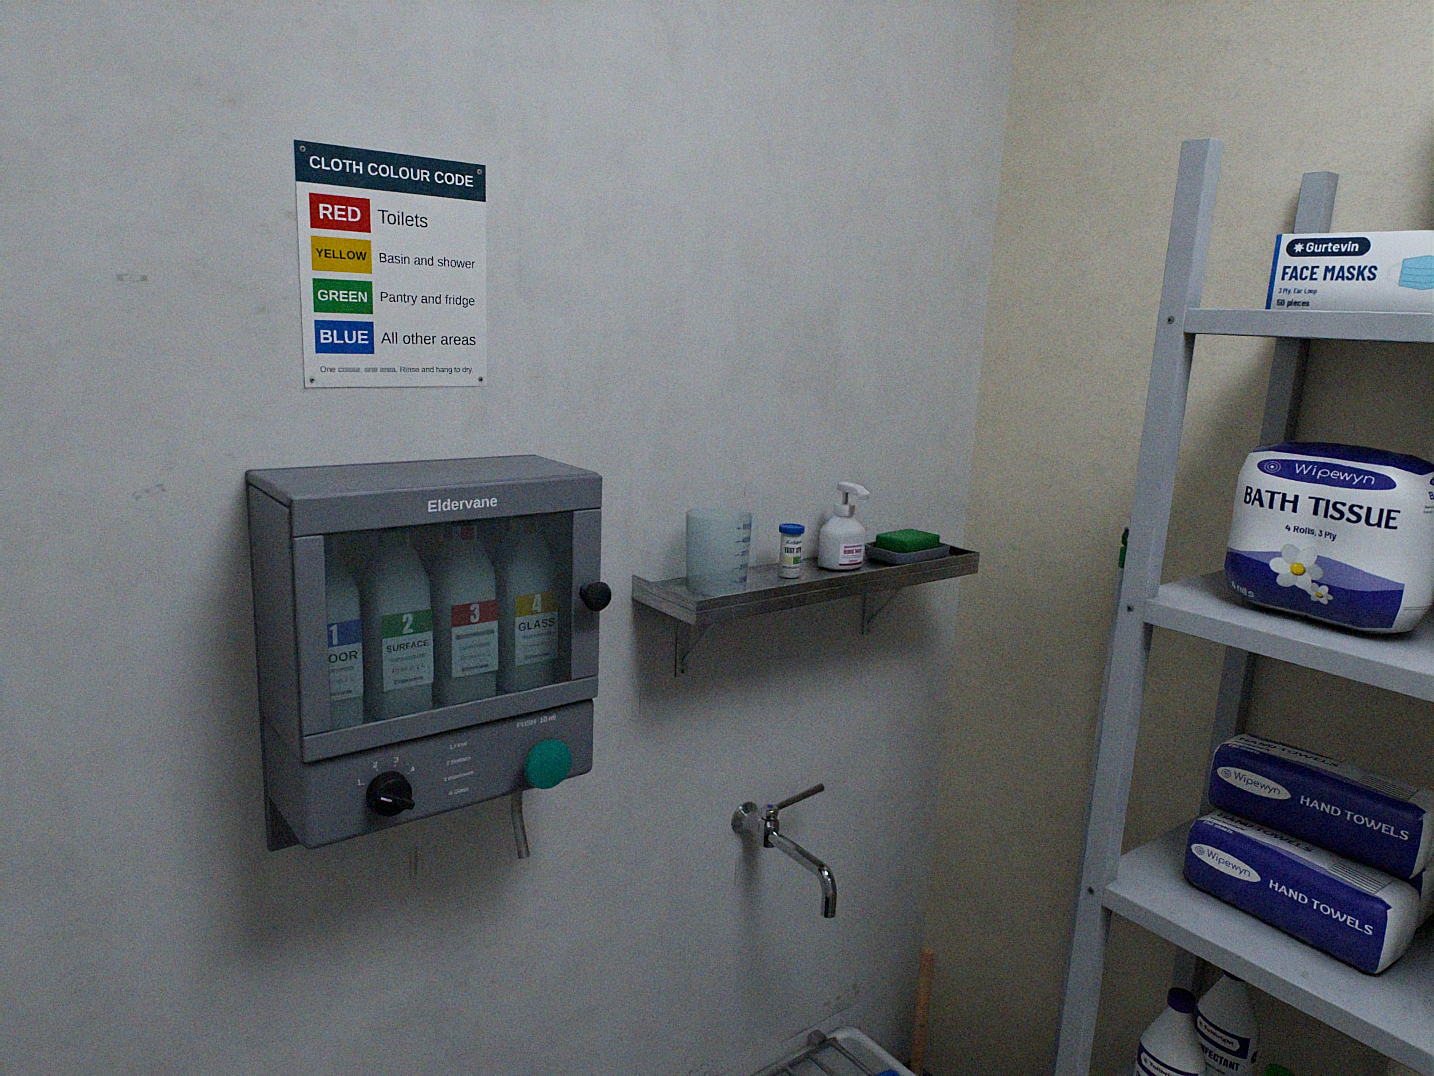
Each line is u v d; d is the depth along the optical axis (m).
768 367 1.461
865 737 1.764
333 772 1.011
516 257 1.191
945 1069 1.988
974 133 1.628
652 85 1.255
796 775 1.674
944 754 1.910
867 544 1.611
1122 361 1.546
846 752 1.741
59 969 1.040
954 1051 1.964
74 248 0.926
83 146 0.915
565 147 1.201
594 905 1.463
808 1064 1.808
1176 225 1.120
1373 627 1.062
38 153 0.896
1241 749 1.270
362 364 1.104
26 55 0.877
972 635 1.829
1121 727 1.234
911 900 1.948
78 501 0.968
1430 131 1.206
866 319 1.563
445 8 1.084
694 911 1.591
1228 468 1.435
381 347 1.113
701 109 1.305
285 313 1.047
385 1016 1.287
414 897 1.278
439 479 1.043
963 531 1.817
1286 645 1.072
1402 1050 1.022
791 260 1.447
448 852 1.296
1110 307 1.553
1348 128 1.274
